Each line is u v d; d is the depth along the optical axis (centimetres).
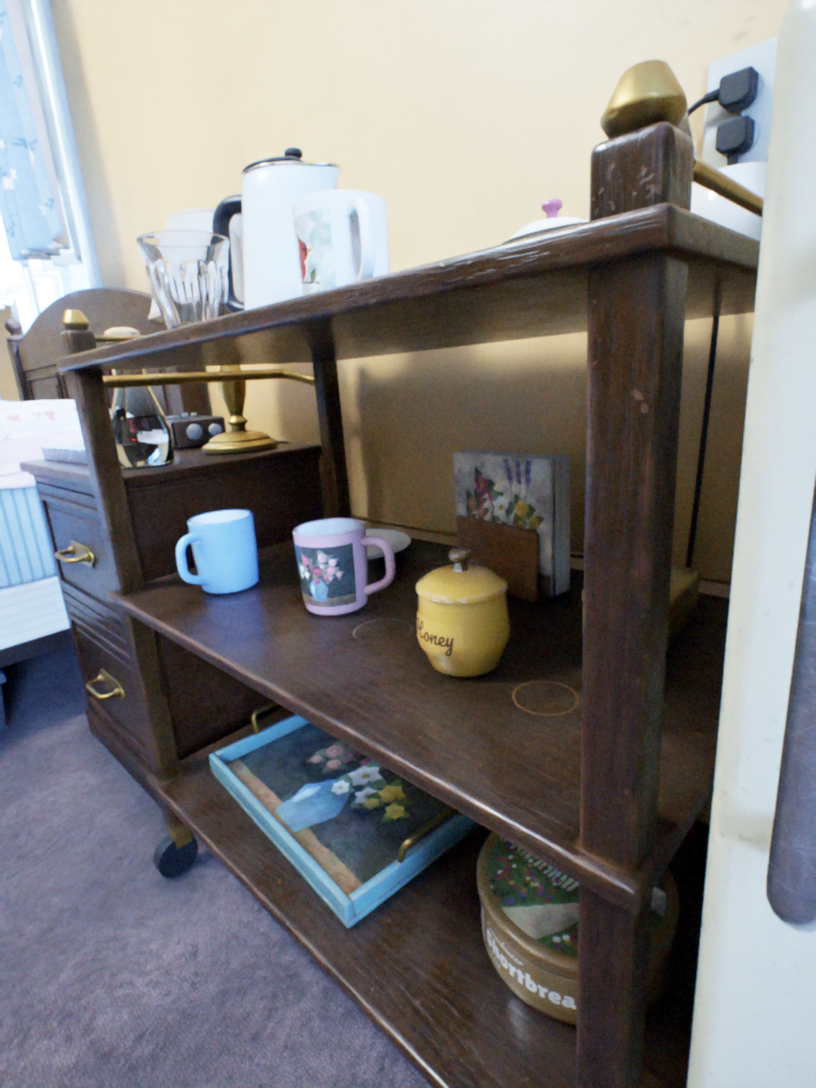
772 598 17.9
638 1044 34.4
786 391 16.4
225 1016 69.0
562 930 50.9
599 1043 33.9
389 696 48.0
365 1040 65.4
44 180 135.7
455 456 72.1
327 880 62.8
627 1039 32.8
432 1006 52.4
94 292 161.0
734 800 20.3
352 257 48.1
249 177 71.7
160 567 88.5
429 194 83.2
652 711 28.0
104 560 94.6
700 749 38.7
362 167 90.8
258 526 100.0
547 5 66.0
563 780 36.7
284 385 118.8
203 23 109.7
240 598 73.2
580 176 67.9
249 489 97.7
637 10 60.0
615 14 61.5
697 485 64.6
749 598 18.4
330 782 81.9
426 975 55.2
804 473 16.5
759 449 17.3
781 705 18.4
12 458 124.0
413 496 100.0
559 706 44.8
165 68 122.0
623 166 22.0
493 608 48.2
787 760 14.8
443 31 75.8
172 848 88.3
